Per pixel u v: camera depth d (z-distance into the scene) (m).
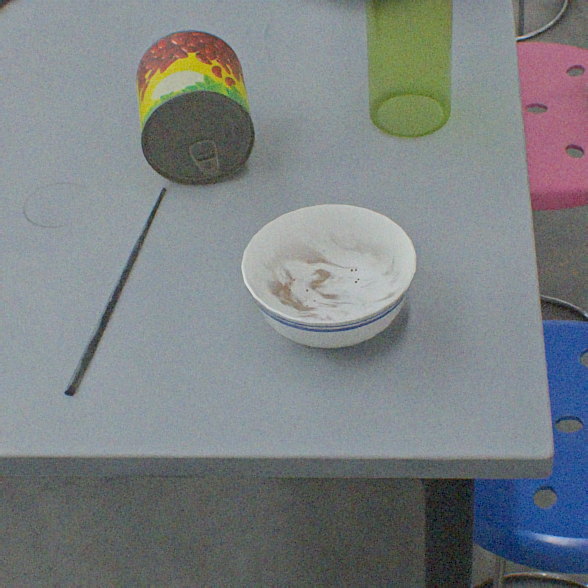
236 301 1.150
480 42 1.383
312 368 1.093
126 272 1.178
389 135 1.289
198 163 1.242
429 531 1.178
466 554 1.191
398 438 1.038
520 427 1.038
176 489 1.966
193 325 1.134
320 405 1.066
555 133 1.725
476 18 1.412
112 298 1.155
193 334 1.127
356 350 1.103
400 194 1.231
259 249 1.115
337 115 1.316
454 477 1.038
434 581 1.217
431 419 1.049
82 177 1.276
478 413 1.050
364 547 1.877
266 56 1.390
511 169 1.244
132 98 1.355
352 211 1.128
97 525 1.931
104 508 1.951
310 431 1.048
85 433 1.061
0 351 1.128
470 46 1.379
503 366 1.081
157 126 1.214
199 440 1.049
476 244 1.179
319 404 1.066
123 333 1.133
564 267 2.226
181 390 1.086
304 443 1.041
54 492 1.976
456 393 1.065
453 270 1.159
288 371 1.092
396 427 1.046
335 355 1.101
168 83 1.210
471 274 1.154
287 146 1.288
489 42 1.382
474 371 1.080
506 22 1.404
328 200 1.231
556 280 2.207
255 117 1.322
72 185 1.269
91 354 1.115
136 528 1.923
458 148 1.270
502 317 1.118
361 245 1.139
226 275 1.173
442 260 1.168
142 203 1.245
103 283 1.176
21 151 1.309
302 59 1.382
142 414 1.071
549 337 1.487
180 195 1.249
